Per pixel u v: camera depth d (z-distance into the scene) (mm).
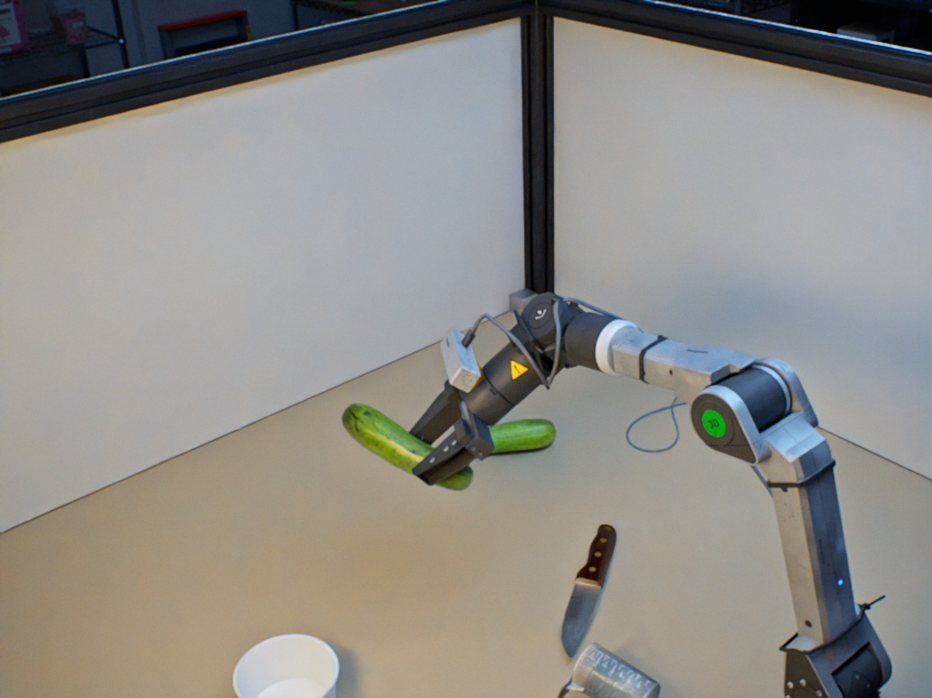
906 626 1272
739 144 1573
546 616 1314
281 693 1212
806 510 971
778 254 1587
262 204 1583
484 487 1544
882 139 1394
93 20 4464
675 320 1798
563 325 1161
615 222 1827
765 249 1603
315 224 1657
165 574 1407
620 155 1764
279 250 1631
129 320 1509
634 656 1251
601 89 1746
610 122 1756
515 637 1285
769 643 1259
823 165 1476
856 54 1336
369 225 1726
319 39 1500
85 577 1407
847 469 1545
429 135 1740
